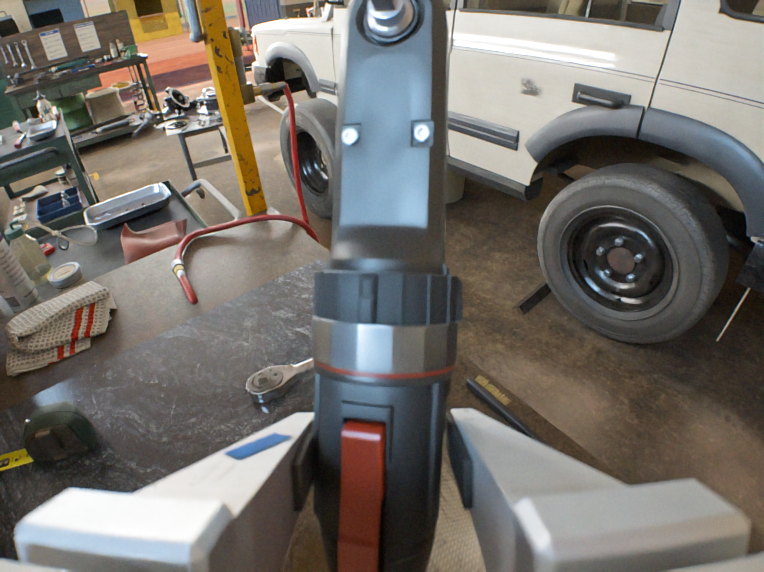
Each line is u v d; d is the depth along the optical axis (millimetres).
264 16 8030
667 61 1095
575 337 1750
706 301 1304
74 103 4339
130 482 424
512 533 54
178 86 6791
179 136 2692
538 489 60
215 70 725
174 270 717
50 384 540
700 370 1554
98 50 4189
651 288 1503
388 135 98
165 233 1010
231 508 56
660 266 1439
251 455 80
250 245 806
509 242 2360
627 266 1569
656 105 1161
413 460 89
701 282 1291
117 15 4138
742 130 1001
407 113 96
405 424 88
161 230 1024
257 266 747
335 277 91
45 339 580
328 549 95
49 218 1943
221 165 3567
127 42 4341
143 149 4130
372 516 84
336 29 2261
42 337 582
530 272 2129
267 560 65
